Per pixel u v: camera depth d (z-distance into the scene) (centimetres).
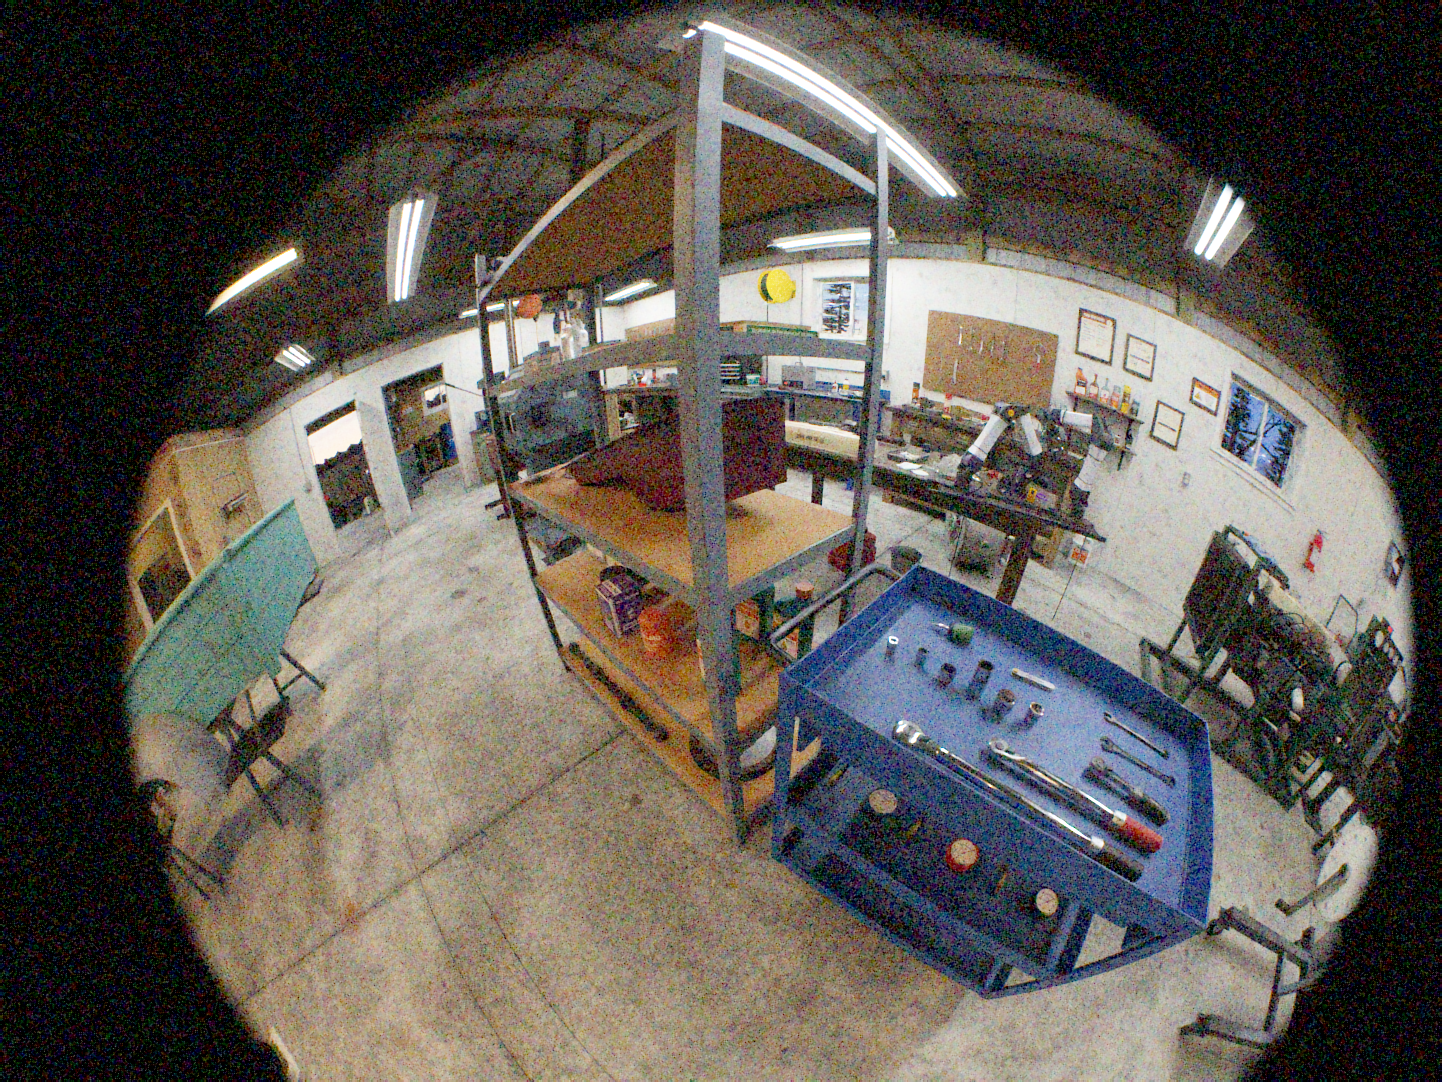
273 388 139.1
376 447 324.8
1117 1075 34.2
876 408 68.9
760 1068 64.8
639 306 474.0
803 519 84.7
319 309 131.3
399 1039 41.9
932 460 183.9
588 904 100.3
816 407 400.6
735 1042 71.0
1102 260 129.6
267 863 61.1
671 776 139.5
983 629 76.9
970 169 133.7
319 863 78.3
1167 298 109.7
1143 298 127.2
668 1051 67.2
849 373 351.6
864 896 94.1
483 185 167.0
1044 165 93.1
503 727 151.5
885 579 243.3
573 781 134.9
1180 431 162.1
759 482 77.0
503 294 79.3
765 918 101.3
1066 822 40.7
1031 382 238.4
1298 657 73.3
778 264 314.8
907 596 85.3
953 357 272.4
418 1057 40.2
